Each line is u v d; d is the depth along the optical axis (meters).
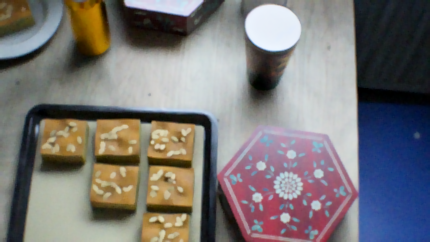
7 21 1.100
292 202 0.931
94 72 1.095
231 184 0.941
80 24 1.015
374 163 1.355
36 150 1.024
